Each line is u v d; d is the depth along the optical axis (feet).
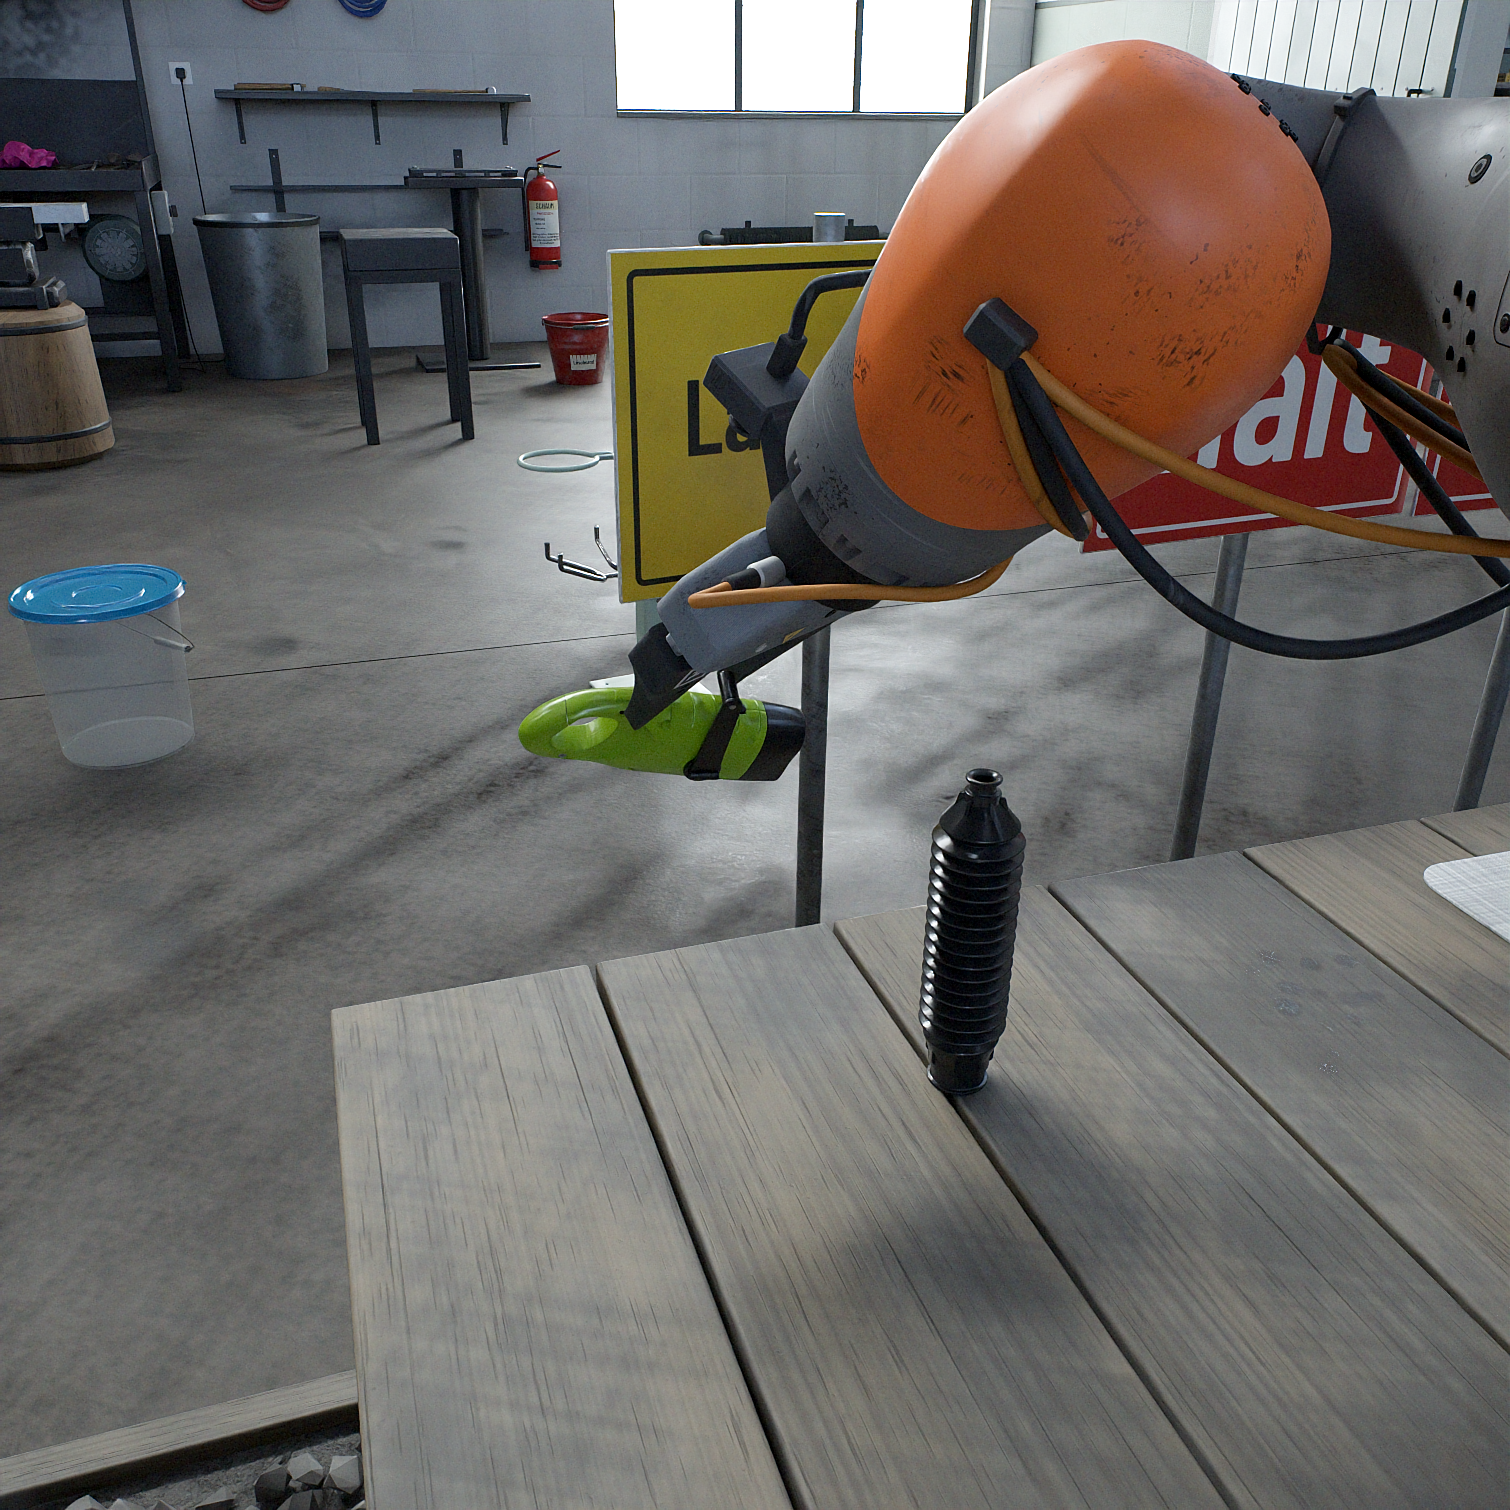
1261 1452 1.777
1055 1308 1.986
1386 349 4.314
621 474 3.563
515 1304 1.982
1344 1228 2.135
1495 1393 1.864
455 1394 1.843
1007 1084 2.439
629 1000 2.655
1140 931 2.898
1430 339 1.398
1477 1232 2.131
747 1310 1.976
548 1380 1.865
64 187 16.373
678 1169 2.237
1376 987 2.723
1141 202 1.175
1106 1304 1.994
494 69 19.999
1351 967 2.785
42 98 18.169
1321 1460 1.768
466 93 19.137
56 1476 3.523
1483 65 14.878
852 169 22.262
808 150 21.913
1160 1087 2.437
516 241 21.075
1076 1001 2.668
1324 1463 1.764
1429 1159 2.278
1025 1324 1.959
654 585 3.736
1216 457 4.227
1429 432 1.527
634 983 2.707
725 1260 2.061
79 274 19.401
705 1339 1.929
